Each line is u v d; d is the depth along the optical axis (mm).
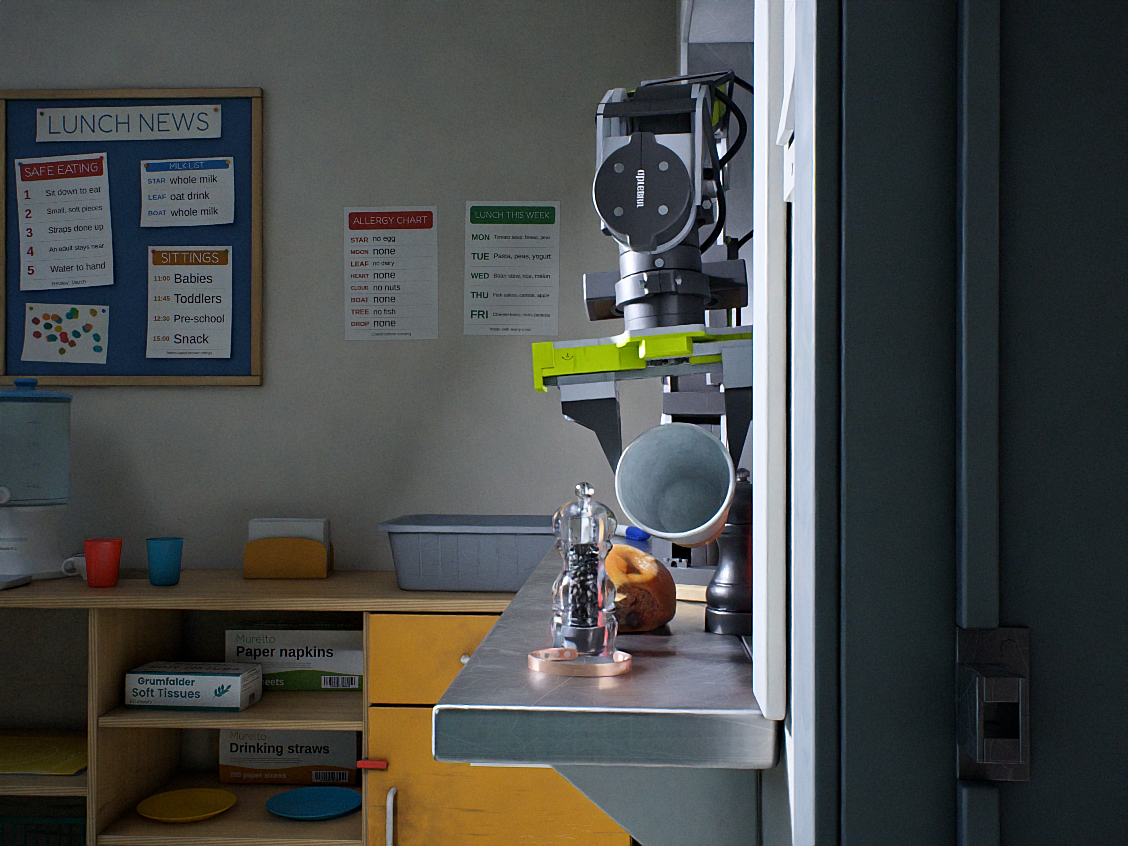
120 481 2662
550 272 2606
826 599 476
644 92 819
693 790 784
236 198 2638
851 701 471
